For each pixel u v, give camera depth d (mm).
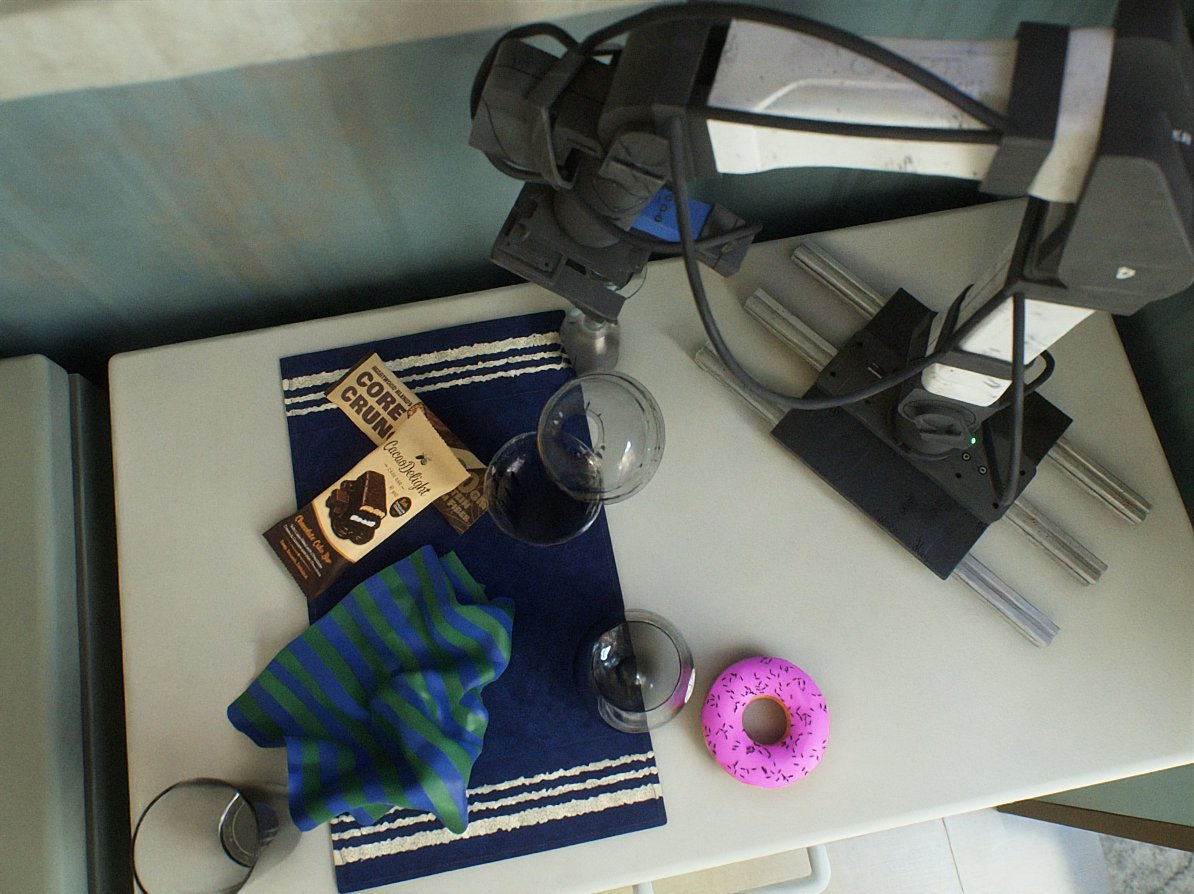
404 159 803
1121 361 901
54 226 797
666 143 490
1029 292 527
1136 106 410
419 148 793
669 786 786
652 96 480
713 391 888
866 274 925
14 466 829
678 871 771
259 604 825
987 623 828
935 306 916
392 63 691
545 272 666
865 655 819
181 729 794
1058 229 499
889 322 882
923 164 476
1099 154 408
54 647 792
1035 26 437
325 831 773
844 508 857
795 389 889
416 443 826
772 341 903
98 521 906
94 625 862
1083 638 825
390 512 811
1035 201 537
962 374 674
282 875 763
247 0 610
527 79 531
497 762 786
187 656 812
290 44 654
